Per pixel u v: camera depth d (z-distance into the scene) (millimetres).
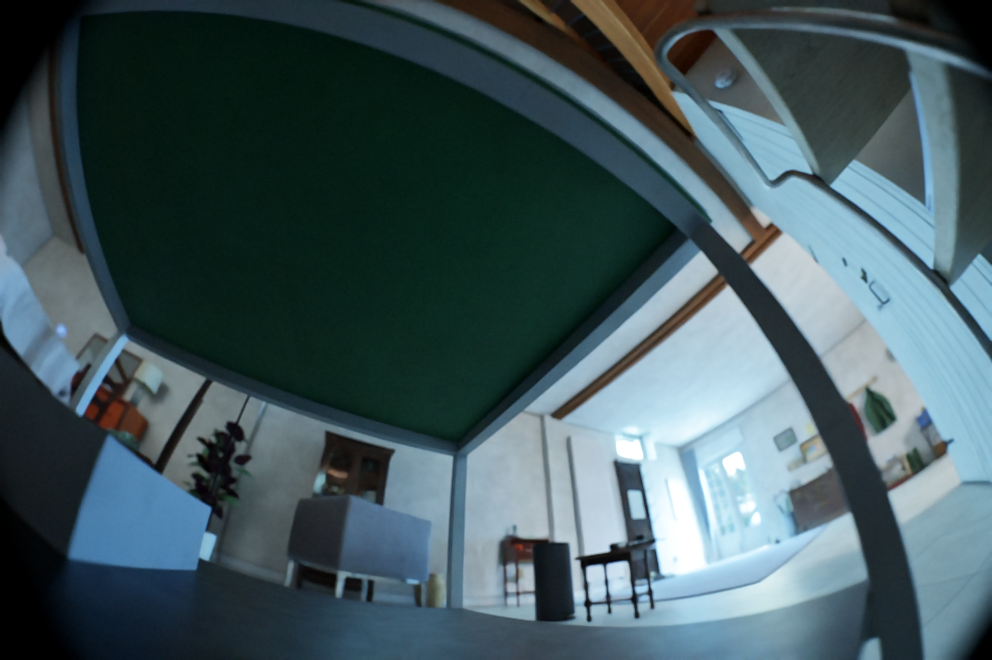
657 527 4568
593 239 513
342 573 1195
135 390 1812
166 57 163
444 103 342
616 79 1546
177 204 365
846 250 928
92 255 331
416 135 373
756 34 228
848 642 59
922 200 266
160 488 216
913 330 623
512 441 4278
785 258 2619
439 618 503
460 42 279
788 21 125
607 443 5246
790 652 89
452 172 420
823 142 327
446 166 412
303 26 202
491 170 421
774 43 229
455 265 547
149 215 358
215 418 2328
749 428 5035
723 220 2368
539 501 3872
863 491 151
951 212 102
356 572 1253
